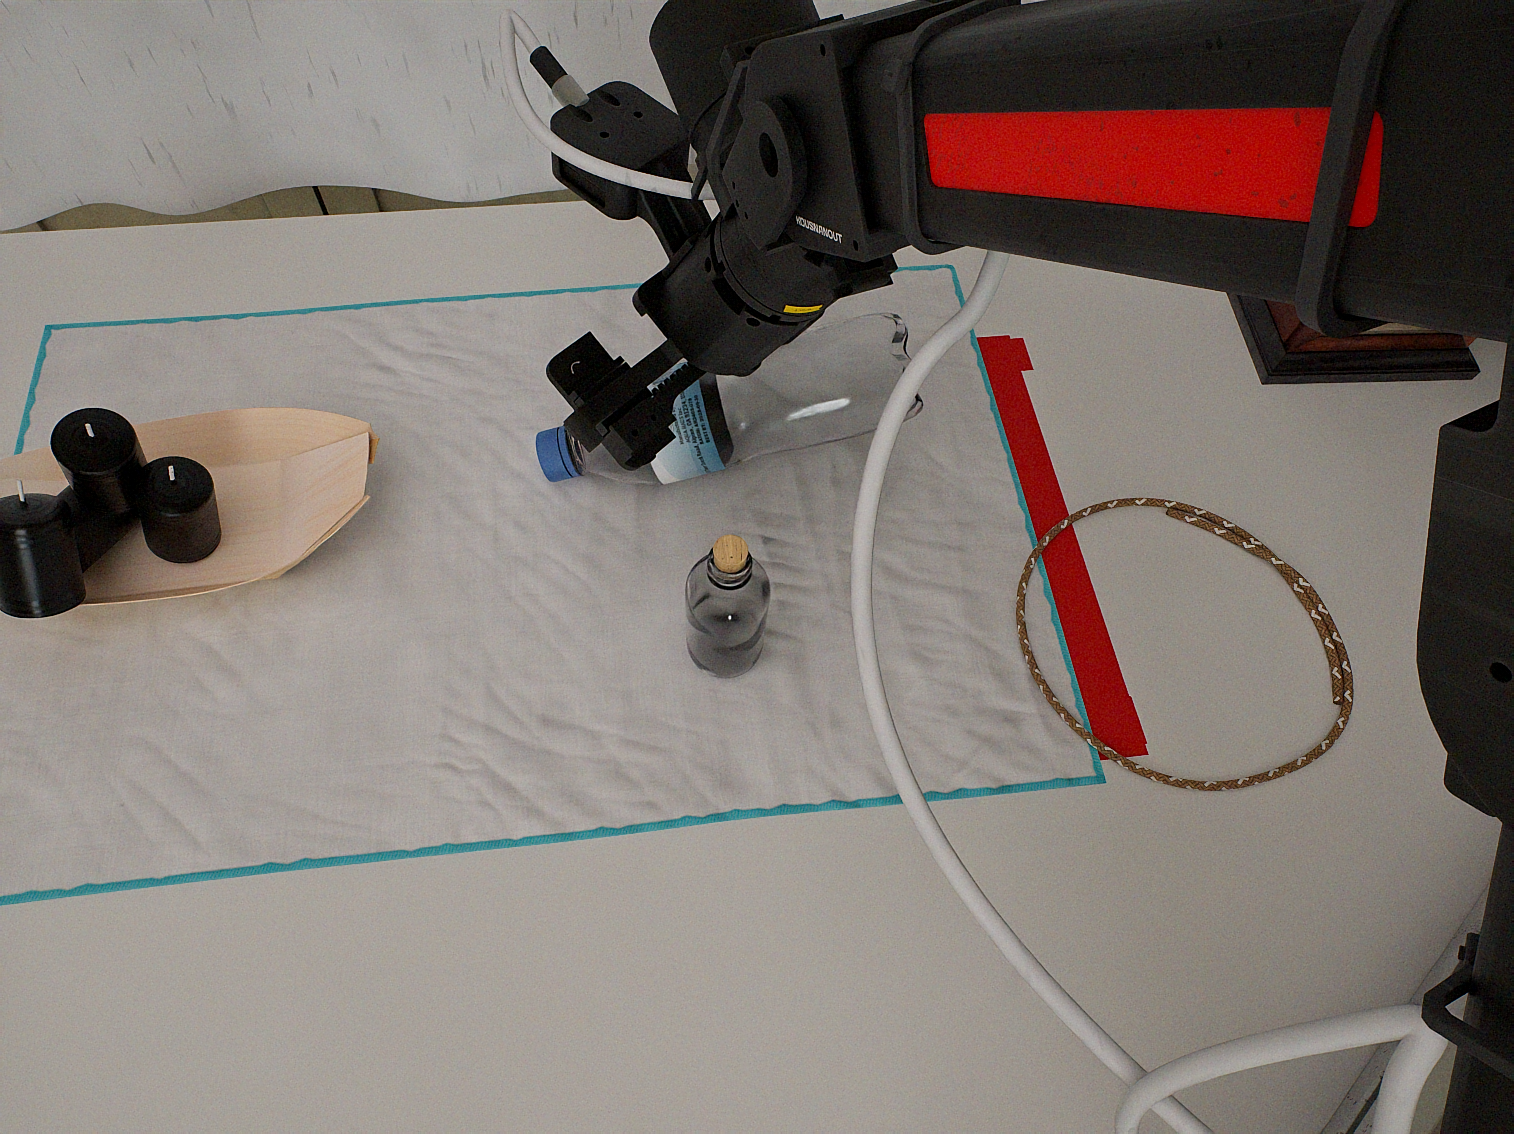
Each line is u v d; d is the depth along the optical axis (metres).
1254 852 0.486
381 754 0.491
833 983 0.450
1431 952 0.467
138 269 0.634
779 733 0.504
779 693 0.514
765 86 0.305
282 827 0.472
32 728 0.490
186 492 0.496
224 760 0.486
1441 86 0.132
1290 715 0.520
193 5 0.561
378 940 0.451
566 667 0.516
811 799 0.489
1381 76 0.139
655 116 0.426
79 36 0.550
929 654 0.528
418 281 0.639
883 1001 0.447
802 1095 0.428
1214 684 0.527
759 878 0.471
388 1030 0.434
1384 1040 0.196
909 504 0.572
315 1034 0.432
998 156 0.223
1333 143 0.147
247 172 0.654
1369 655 0.539
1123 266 0.201
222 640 0.516
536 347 0.616
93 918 0.451
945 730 0.508
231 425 0.554
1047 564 0.557
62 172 0.636
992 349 0.630
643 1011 0.441
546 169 0.667
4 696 0.497
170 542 0.511
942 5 0.268
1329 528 0.576
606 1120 0.421
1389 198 0.144
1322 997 0.455
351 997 0.440
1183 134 0.175
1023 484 0.582
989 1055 0.439
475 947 0.451
